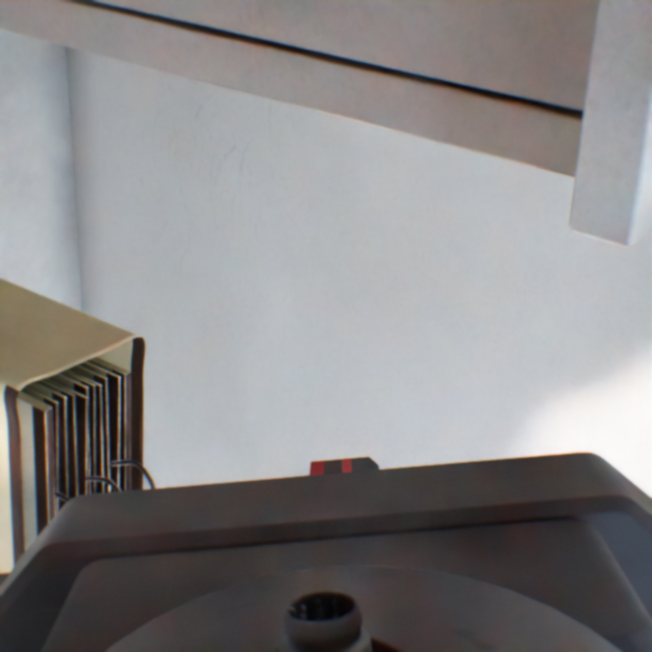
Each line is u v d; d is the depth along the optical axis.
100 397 1.019
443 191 1.127
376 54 0.377
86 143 1.399
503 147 0.362
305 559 0.181
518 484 0.197
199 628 0.123
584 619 0.154
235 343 1.366
